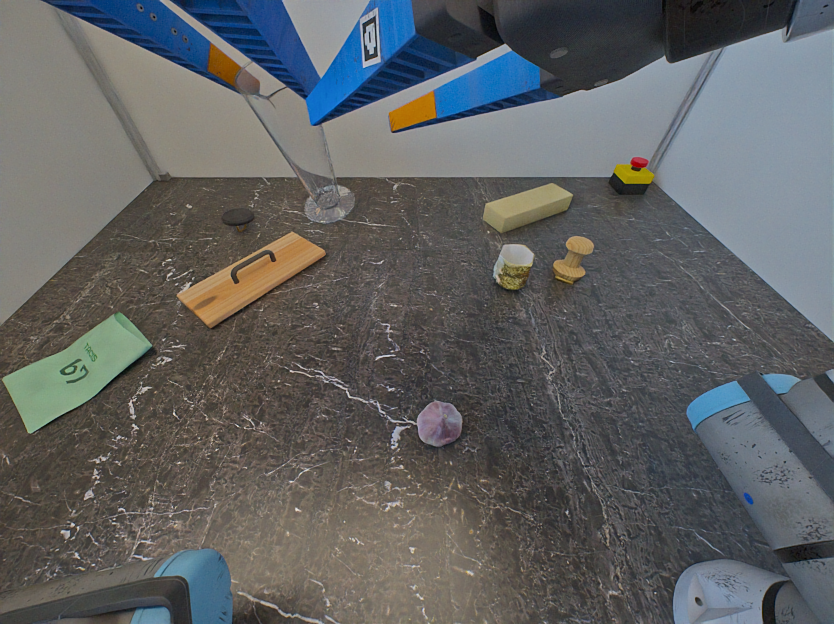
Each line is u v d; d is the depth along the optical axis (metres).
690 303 0.605
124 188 0.799
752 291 0.629
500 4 0.101
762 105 0.649
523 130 0.847
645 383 0.490
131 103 0.777
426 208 0.817
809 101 0.575
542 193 0.791
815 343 0.545
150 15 0.174
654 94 0.796
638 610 0.320
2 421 0.438
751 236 0.673
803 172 0.585
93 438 0.424
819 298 0.565
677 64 0.753
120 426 0.435
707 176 0.767
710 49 0.113
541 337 0.546
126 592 0.175
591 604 0.322
